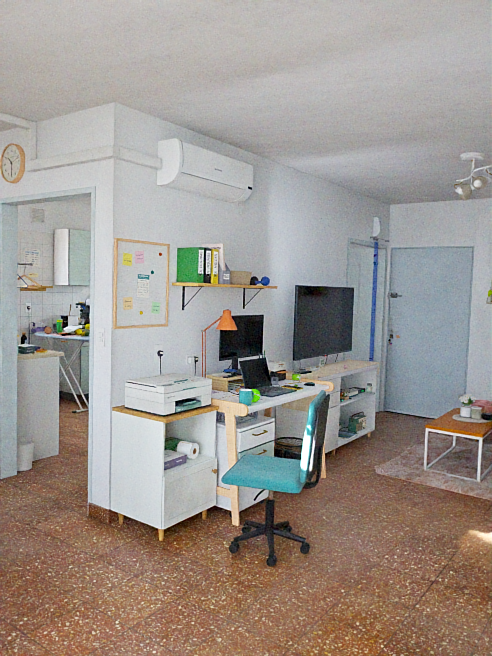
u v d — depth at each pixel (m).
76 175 3.466
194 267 3.625
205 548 3.111
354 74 2.718
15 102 3.296
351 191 5.830
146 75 2.813
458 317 6.280
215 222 4.050
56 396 4.688
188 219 3.812
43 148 3.660
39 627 2.351
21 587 2.655
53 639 2.274
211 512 3.613
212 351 4.115
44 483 4.042
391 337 6.753
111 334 3.325
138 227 3.446
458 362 6.298
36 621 2.392
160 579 2.767
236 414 3.391
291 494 3.974
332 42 2.375
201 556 3.017
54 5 2.128
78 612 2.467
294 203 4.922
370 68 2.639
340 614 2.513
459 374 6.296
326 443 4.769
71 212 7.207
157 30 2.312
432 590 2.740
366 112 3.289
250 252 4.427
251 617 2.470
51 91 3.089
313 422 2.846
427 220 6.451
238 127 3.676
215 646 2.262
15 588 2.645
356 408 5.719
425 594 2.701
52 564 2.882
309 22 2.204
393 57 2.508
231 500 3.438
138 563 2.920
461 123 3.443
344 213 5.730
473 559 3.074
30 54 2.594
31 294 6.812
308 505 3.779
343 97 3.046
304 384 4.253
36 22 2.272
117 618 2.432
